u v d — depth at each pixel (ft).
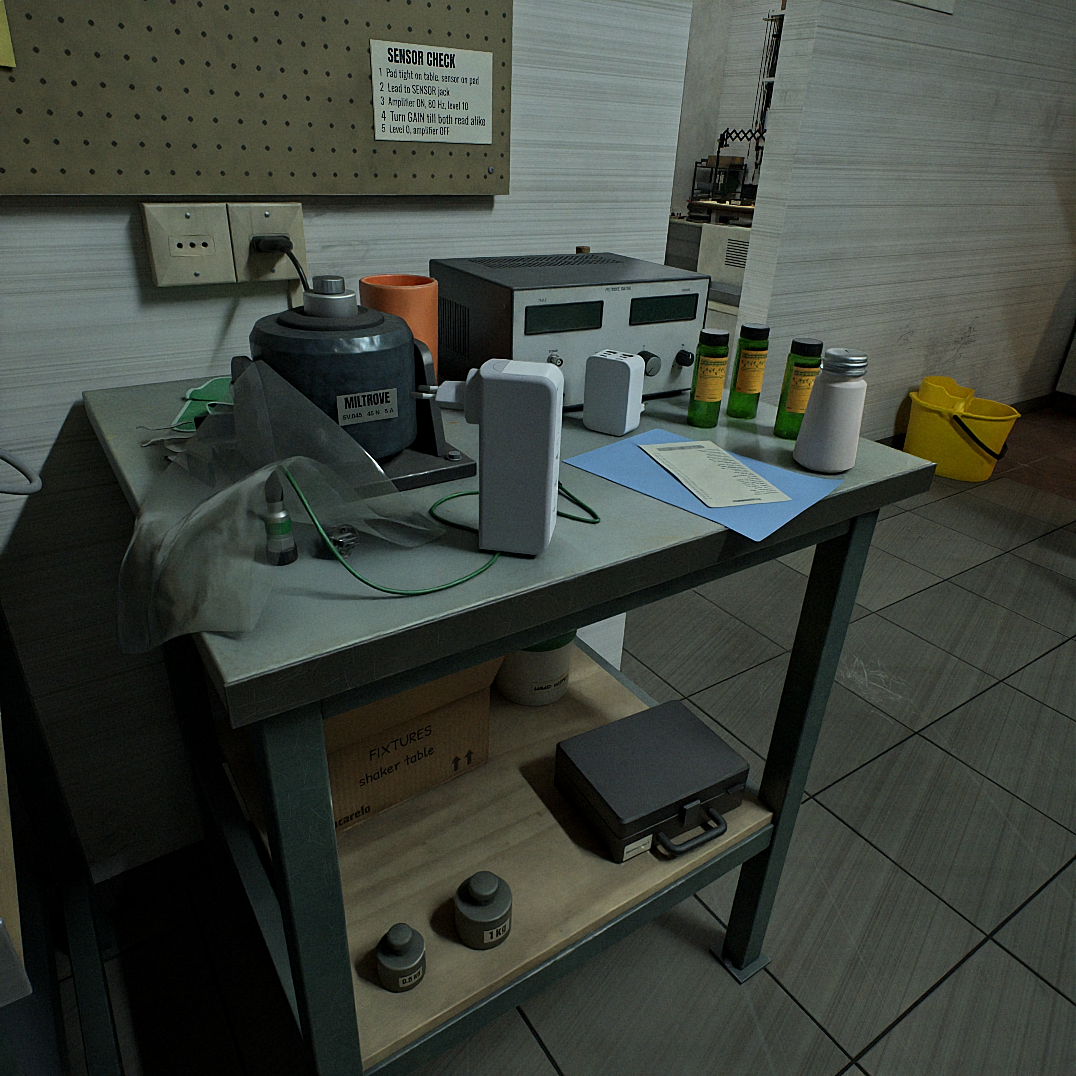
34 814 3.185
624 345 2.802
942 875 4.255
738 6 17.340
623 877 2.922
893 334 9.246
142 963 3.633
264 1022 3.414
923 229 8.742
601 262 3.072
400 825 3.100
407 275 2.687
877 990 3.655
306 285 2.746
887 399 9.746
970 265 9.567
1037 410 12.270
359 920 2.720
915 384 9.970
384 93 2.944
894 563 7.480
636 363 2.515
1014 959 3.825
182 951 3.694
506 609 1.683
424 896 2.816
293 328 1.973
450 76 3.054
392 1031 2.388
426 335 2.590
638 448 2.509
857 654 6.098
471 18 3.015
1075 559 7.706
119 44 2.453
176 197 2.780
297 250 2.991
